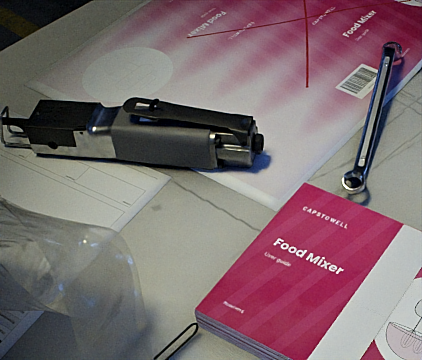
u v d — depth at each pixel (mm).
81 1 2403
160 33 777
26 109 705
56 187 636
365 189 629
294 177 638
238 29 777
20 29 2310
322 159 652
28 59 758
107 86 722
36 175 646
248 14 796
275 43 759
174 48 759
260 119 686
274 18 789
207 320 532
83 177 643
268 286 543
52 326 547
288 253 562
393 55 697
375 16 784
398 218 609
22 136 679
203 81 723
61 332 543
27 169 651
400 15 787
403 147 661
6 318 551
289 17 789
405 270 551
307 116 687
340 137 669
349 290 540
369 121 660
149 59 748
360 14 787
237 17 792
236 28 778
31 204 624
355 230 575
